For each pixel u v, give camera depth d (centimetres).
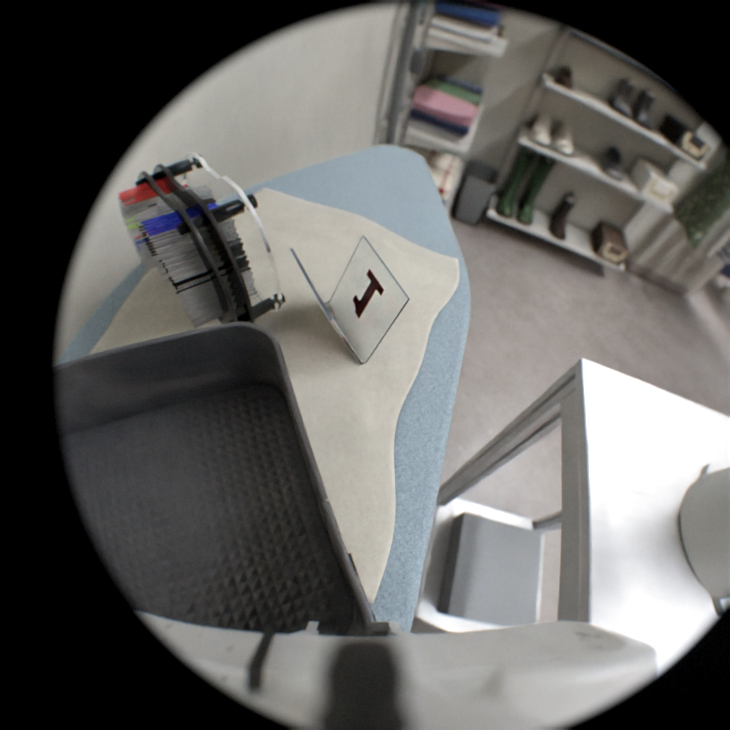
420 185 53.8
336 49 67.1
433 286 40.6
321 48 60.9
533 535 90.6
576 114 169.7
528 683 6.8
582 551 29.7
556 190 208.2
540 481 128.2
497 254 204.9
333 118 83.3
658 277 239.5
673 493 34.5
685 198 189.3
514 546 87.7
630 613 26.3
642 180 168.9
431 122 119.6
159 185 22.9
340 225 42.6
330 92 75.1
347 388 30.1
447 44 95.7
